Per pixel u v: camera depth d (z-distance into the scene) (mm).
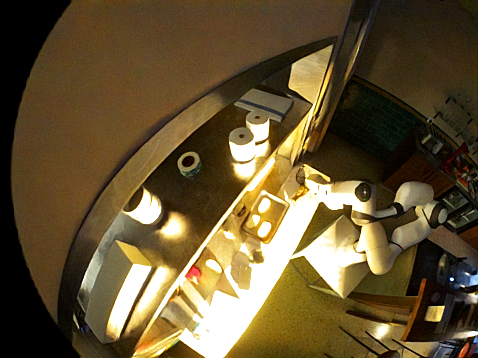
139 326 196
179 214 390
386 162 2353
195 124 171
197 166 450
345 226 1025
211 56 136
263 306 1345
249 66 199
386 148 2319
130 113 92
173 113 136
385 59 1434
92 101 54
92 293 139
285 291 1455
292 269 1587
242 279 689
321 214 1955
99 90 56
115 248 230
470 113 1118
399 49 1247
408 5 780
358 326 1255
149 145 124
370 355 1004
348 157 2487
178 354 469
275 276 733
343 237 985
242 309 622
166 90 114
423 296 585
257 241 816
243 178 473
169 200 405
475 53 606
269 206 922
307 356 1048
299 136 861
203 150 506
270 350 1070
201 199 423
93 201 80
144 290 262
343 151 2538
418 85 1408
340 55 1236
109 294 165
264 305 1352
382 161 2533
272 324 1246
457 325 384
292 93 717
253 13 137
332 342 1151
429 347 855
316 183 695
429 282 630
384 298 908
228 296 612
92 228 80
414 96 1535
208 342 487
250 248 792
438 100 1352
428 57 1093
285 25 201
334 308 1382
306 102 707
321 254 916
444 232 1962
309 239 1653
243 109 632
